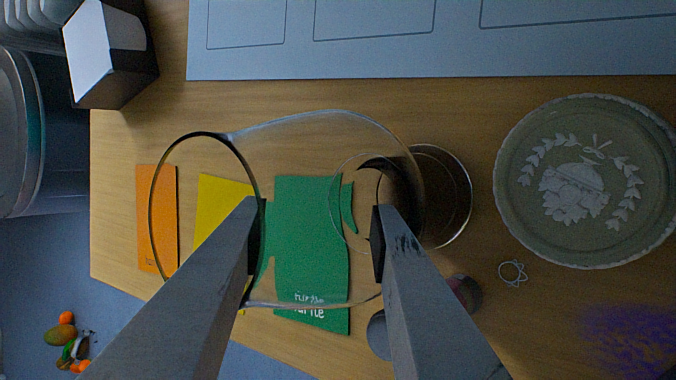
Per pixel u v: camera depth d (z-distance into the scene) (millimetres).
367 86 338
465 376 94
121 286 566
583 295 257
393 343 123
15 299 2778
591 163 202
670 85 229
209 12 439
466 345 103
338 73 351
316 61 363
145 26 500
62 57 1070
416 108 315
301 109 377
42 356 2565
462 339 105
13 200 971
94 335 2174
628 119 193
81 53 498
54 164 967
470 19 287
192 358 93
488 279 289
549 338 269
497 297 286
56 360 2452
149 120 513
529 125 218
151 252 518
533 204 218
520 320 279
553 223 213
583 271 257
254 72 406
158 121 502
